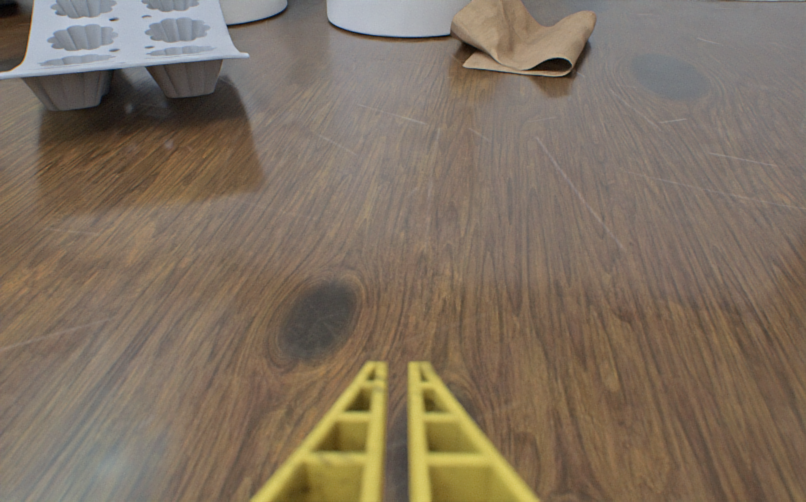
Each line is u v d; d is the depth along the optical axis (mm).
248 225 371
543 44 633
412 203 394
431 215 381
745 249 351
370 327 295
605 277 329
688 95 553
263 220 376
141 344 286
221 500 220
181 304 310
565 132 486
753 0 851
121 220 376
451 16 697
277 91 561
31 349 283
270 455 235
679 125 497
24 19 764
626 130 489
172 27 630
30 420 249
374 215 381
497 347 284
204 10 645
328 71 608
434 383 116
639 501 219
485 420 249
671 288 321
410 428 105
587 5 833
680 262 340
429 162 442
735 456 235
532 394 260
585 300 312
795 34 713
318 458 89
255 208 388
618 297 315
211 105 532
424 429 98
